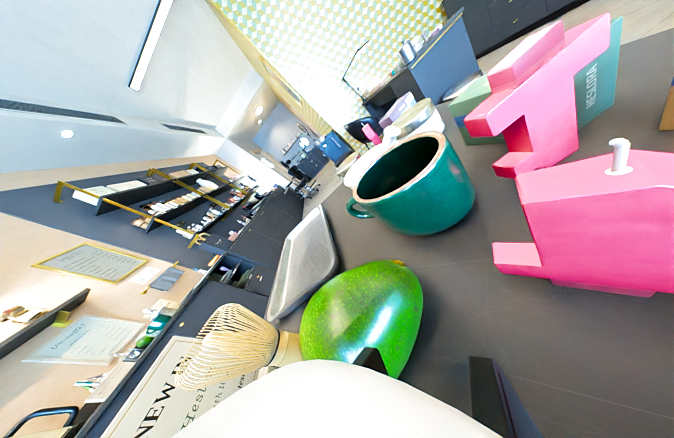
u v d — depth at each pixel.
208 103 2.908
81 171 1.587
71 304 0.905
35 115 1.171
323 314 0.085
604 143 0.092
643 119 0.087
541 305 0.074
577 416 0.054
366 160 0.274
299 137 5.645
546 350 0.066
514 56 0.067
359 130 1.806
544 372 0.063
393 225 0.132
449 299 0.100
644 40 0.110
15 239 1.018
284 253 0.356
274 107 4.998
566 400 0.057
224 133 3.728
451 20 1.079
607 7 1.043
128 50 1.527
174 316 0.912
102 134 1.580
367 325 0.075
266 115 4.913
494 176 0.128
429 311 0.104
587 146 0.097
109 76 1.545
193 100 2.581
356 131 1.837
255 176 4.366
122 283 1.185
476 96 0.124
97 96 1.576
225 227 2.278
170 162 2.586
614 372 0.054
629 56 0.111
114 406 0.620
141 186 1.605
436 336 0.094
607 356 0.057
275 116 5.205
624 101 0.098
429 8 1.838
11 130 1.103
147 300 1.204
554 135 0.085
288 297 0.245
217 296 1.157
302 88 2.054
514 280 0.085
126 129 1.738
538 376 0.064
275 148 5.719
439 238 0.130
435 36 1.111
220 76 2.695
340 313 0.081
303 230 0.404
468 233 0.116
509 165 0.095
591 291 0.067
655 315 0.055
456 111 0.147
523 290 0.080
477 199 0.127
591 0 1.188
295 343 0.147
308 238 0.342
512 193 0.111
